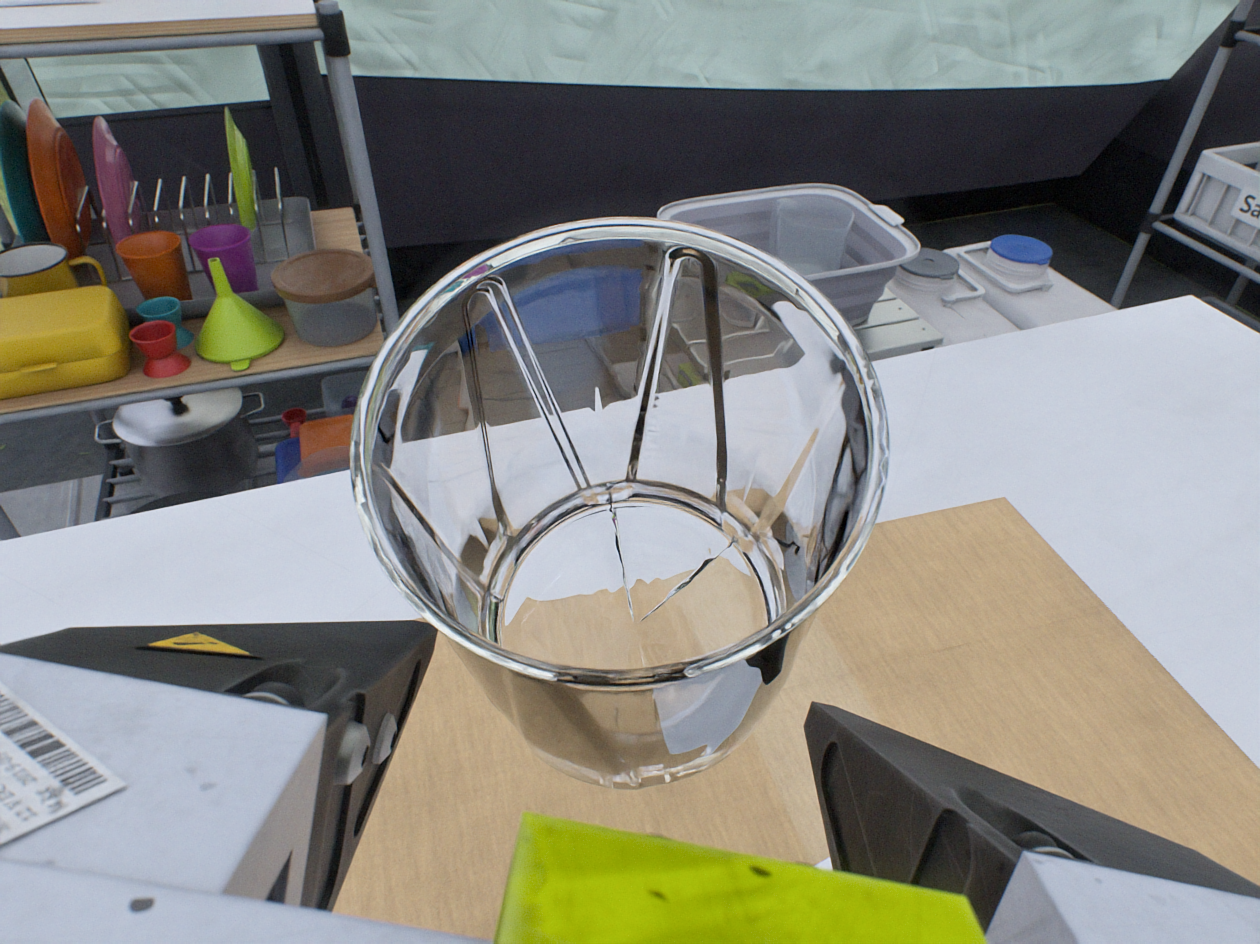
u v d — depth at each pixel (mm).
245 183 1122
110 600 369
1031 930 74
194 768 64
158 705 70
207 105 1597
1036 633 356
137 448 1293
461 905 270
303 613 364
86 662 78
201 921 51
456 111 1714
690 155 1899
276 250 1219
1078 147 2199
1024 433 467
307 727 71
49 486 1478
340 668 96
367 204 910
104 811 59
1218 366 521
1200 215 1447
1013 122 2035
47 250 1049
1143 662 346
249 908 53
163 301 1028
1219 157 1392
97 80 1511
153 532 400
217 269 972
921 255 1526
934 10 1688
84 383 959
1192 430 471
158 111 1577
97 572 381
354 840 102
